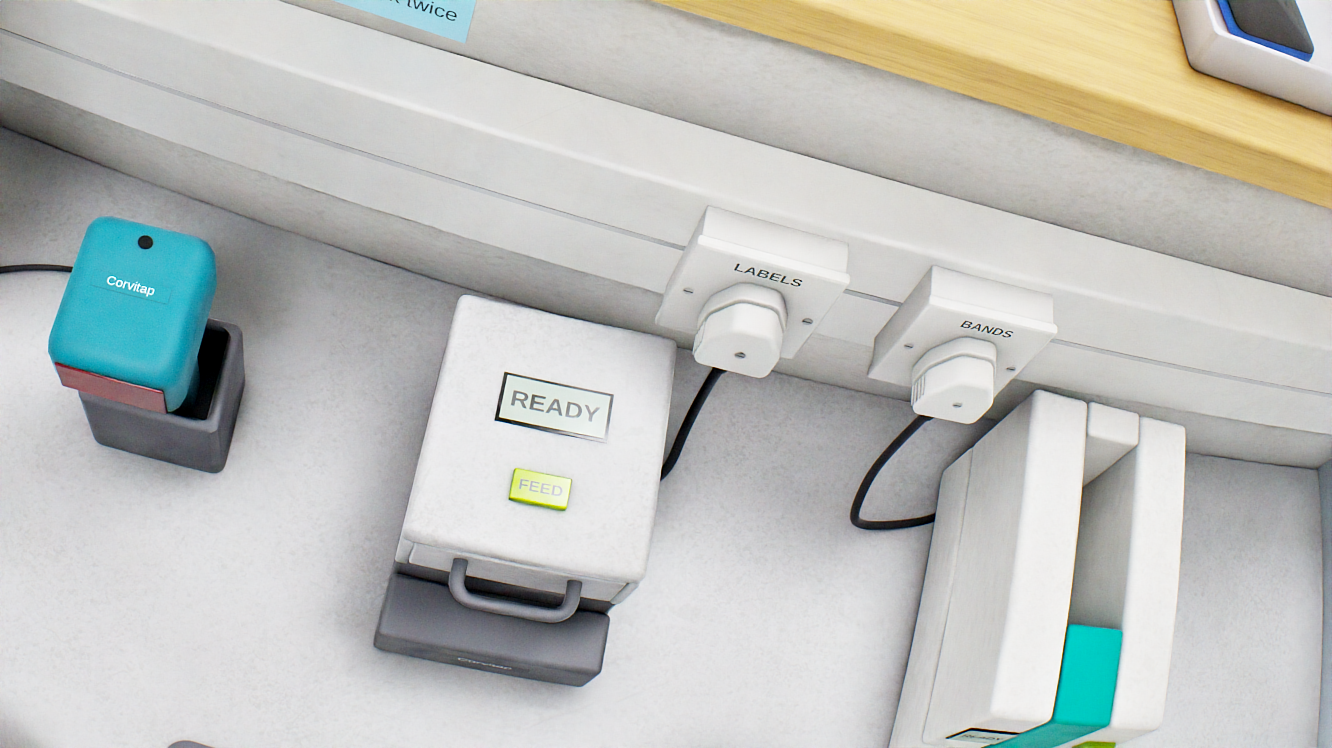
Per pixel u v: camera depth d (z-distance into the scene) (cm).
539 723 57.5
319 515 65.4
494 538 54.3
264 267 77.4
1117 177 57.6
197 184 79.2
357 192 66.9
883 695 60.0
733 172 60.7
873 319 63.5
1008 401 74.1
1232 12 56.2
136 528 62.5
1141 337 59.3
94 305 53.2
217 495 65.1
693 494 69.8
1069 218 60.6
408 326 76.0
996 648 51.0
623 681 60.0
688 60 60.0
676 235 62.4
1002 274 58.4
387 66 62.4
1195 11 54.7
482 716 57.4
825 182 61.1
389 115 61.6
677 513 68.7
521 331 63.1
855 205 60.3
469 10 61.5
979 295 57.9
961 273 58.9
